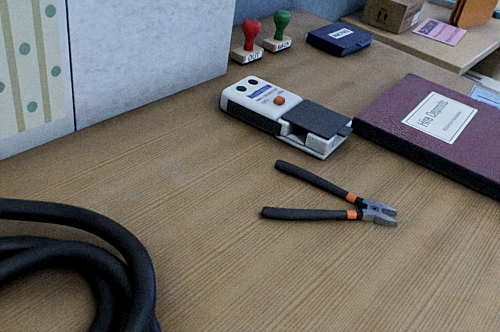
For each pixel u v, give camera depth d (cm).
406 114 68.4
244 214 50.3
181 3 60.3
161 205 49.5
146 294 36.0
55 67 50.8
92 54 53.6
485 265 49.8
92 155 54.1
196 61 67.8
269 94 64.7
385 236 50.9
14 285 39.5
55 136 55.1
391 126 65.0
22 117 50.6
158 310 39.7
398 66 87.2
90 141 56.1
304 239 48.8
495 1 132.4
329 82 77.7
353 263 47.2
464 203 57.7
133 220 47.2
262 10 95.7
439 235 52.4
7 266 37.8
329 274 45.6
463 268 49.0
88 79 54.9
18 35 46.0
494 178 58.8
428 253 49.9
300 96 72.5
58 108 53.5
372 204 53.3
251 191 53.4
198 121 62.9
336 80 78.7
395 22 116.9
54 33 48.8
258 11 94.8
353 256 47.9
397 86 75.2
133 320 34.6
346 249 48.5
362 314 42.5
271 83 74.4
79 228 41.7
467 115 71.0
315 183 55.4
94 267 38.8
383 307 43.5
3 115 48.8
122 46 56.4
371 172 59.8
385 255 48.7
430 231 52.7
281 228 49.5
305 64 81.8
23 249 40.5
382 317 42.6
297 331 40.1
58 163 52.2
